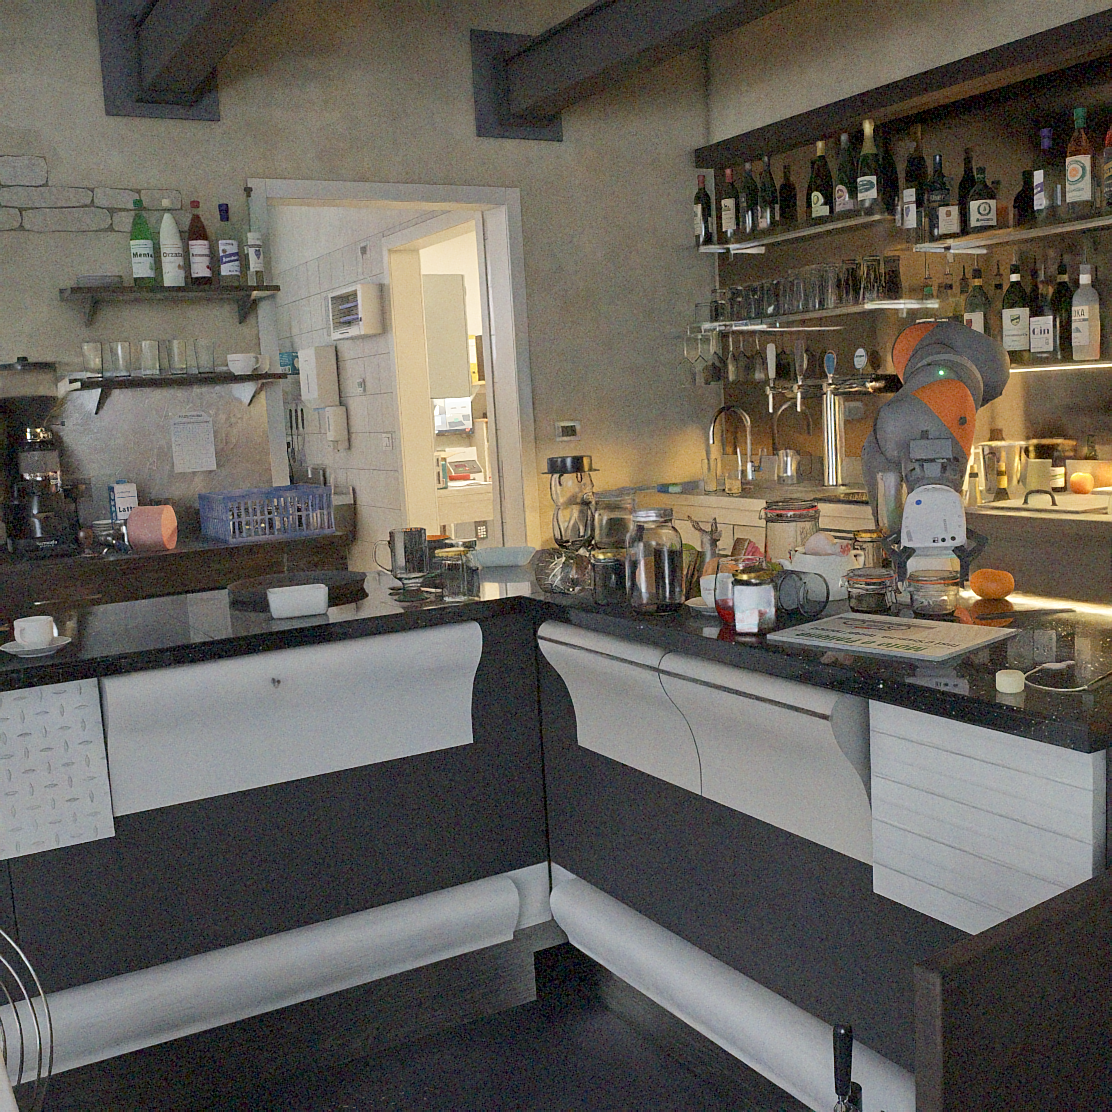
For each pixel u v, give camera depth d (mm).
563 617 2250
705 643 1873
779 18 4862
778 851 1877
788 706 1679
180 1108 2287
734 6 3554
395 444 6210
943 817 1535
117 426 4176
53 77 3993
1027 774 1412
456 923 2370
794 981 1877
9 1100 984
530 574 2669
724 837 1996
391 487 6321
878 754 1625
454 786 2420
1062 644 1669
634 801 2228
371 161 4569
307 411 7346
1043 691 1427
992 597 2031
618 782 2270
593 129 5039
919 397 2034
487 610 2355
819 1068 1742
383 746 2324
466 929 2389
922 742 1552
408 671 2276
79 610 2525
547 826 2673
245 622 2254
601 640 2119
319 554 3903
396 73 4591
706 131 5325
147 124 4155
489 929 2425
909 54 4307
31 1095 2147
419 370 6141
